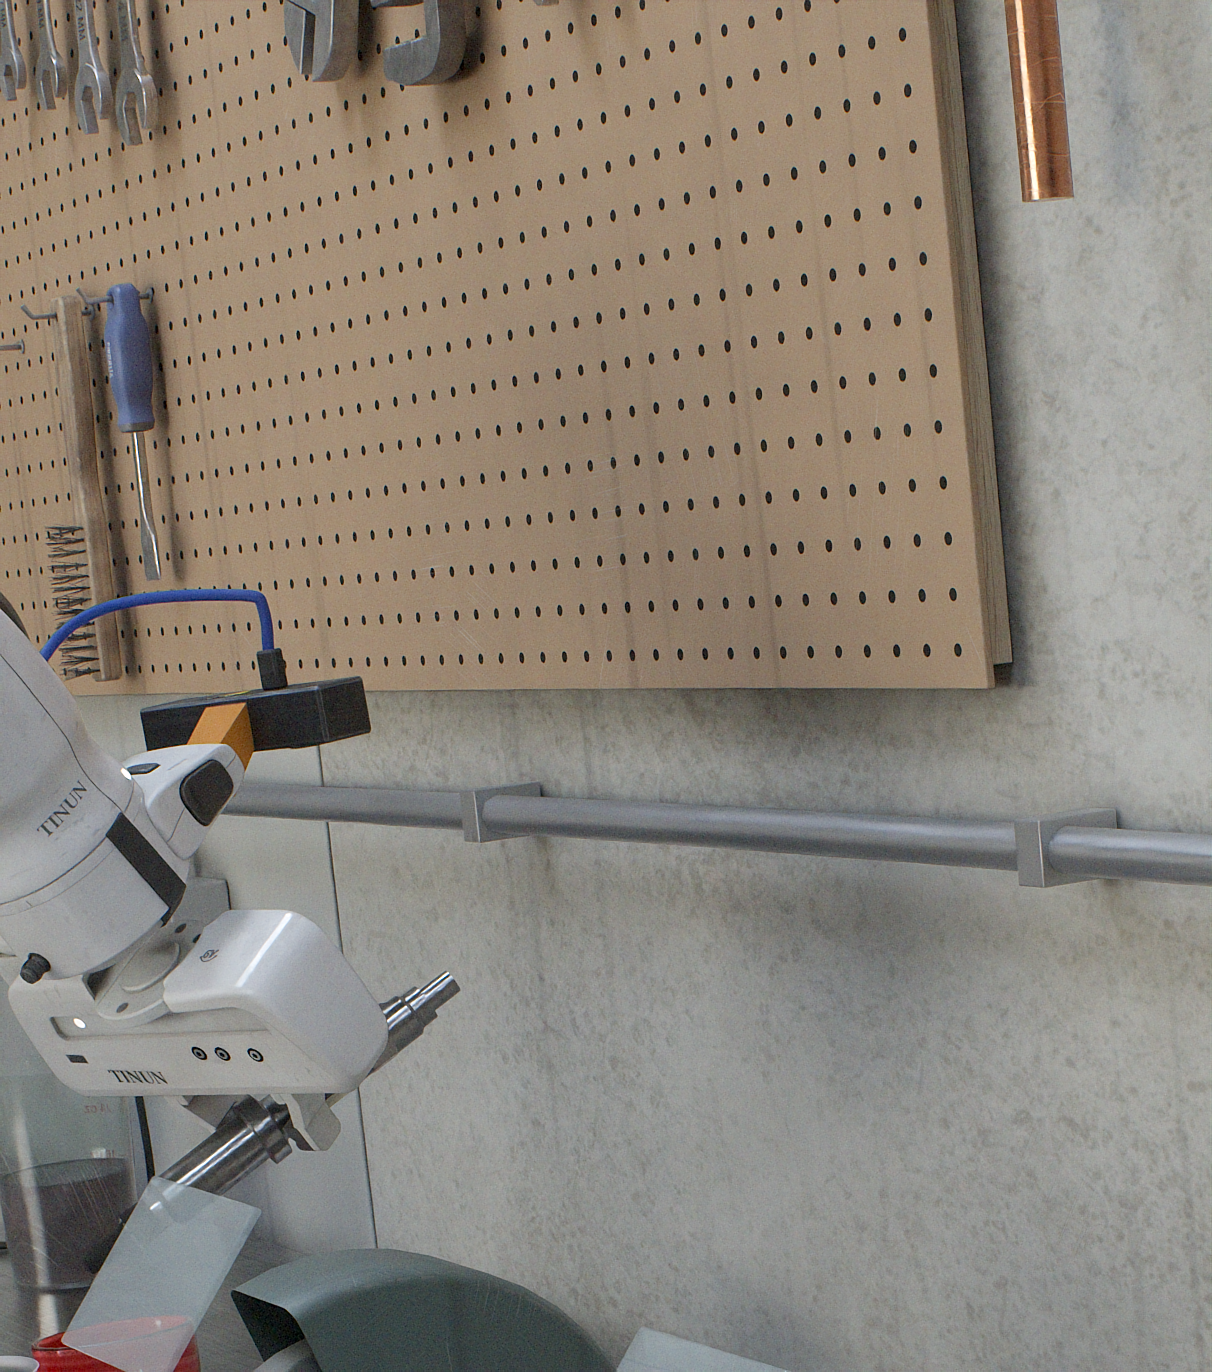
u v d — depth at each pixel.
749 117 1.670
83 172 2.391
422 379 2.016
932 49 1.536
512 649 1.987
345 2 1.961
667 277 1.765
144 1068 1.614
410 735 2.176
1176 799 1.541
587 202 1.817
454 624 2.042
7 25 2.403
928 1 1.531
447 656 2.058
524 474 1.934
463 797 2.031
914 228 1.575
